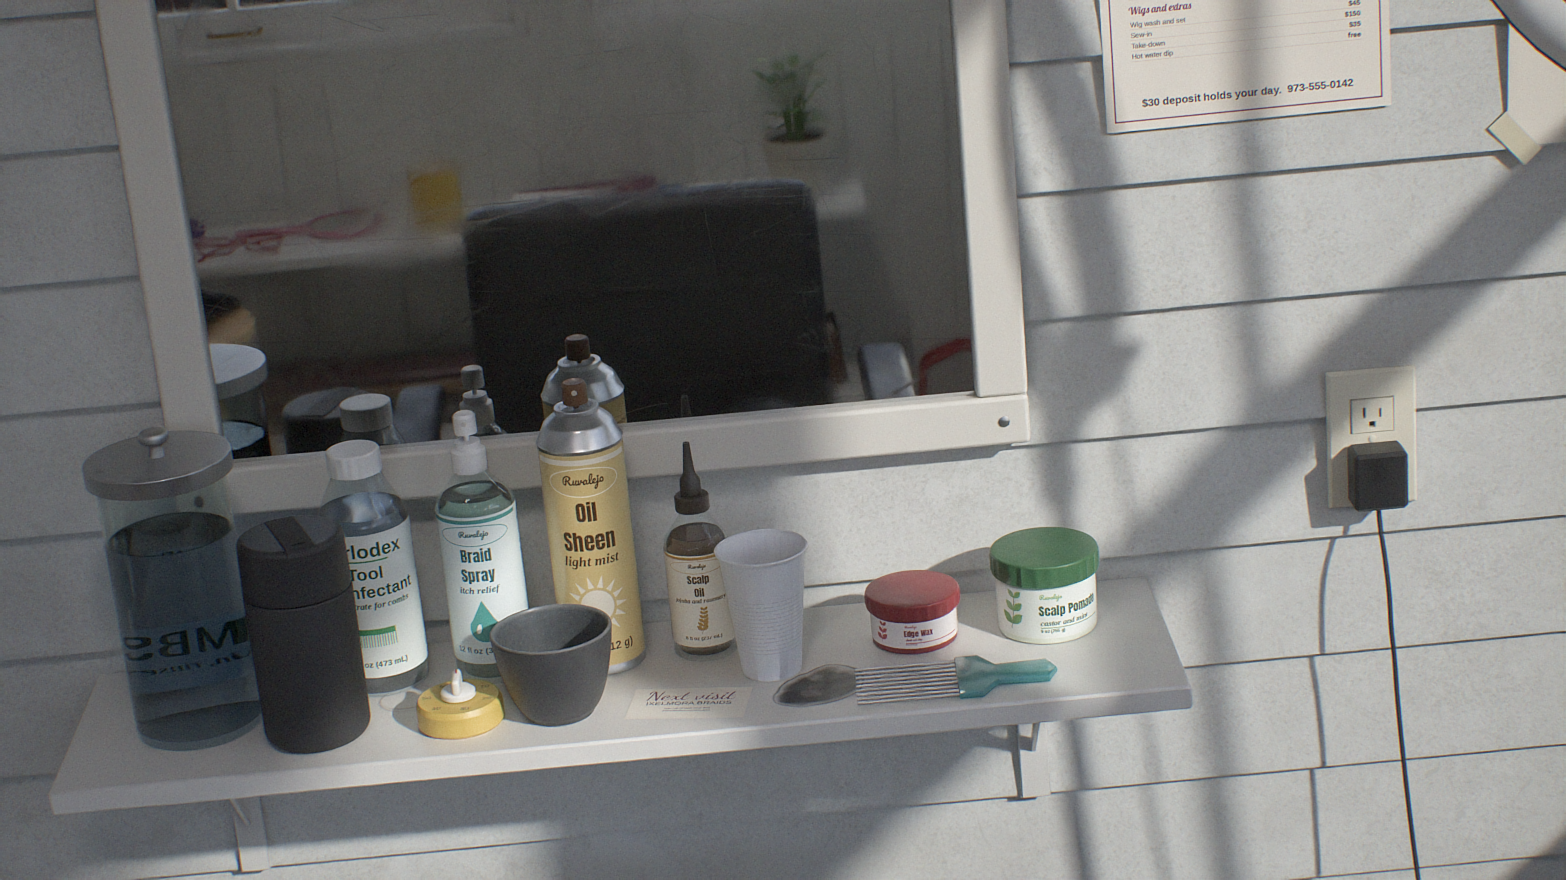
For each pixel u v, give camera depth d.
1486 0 2.206
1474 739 2.416
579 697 2.159
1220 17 2.200
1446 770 2.433
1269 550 2.359
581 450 2.191
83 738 2.225
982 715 2.154
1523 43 2.217
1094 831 2.434
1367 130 2.237
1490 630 2.382
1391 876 2.465
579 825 2.405
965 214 2.220
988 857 2.436
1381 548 2.312
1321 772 2.429
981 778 2.408
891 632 2.241
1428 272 2.277
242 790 2.147
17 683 2.347
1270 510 2.340
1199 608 2.369
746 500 2.322
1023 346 2.257
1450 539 2.362
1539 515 2.350
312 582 2.117
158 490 2.111
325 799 2.392
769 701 2.187
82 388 2.260
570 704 2.159
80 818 2.388
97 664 2.346
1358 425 2.310
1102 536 2.340
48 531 2.297
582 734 2.161
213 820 2.392
